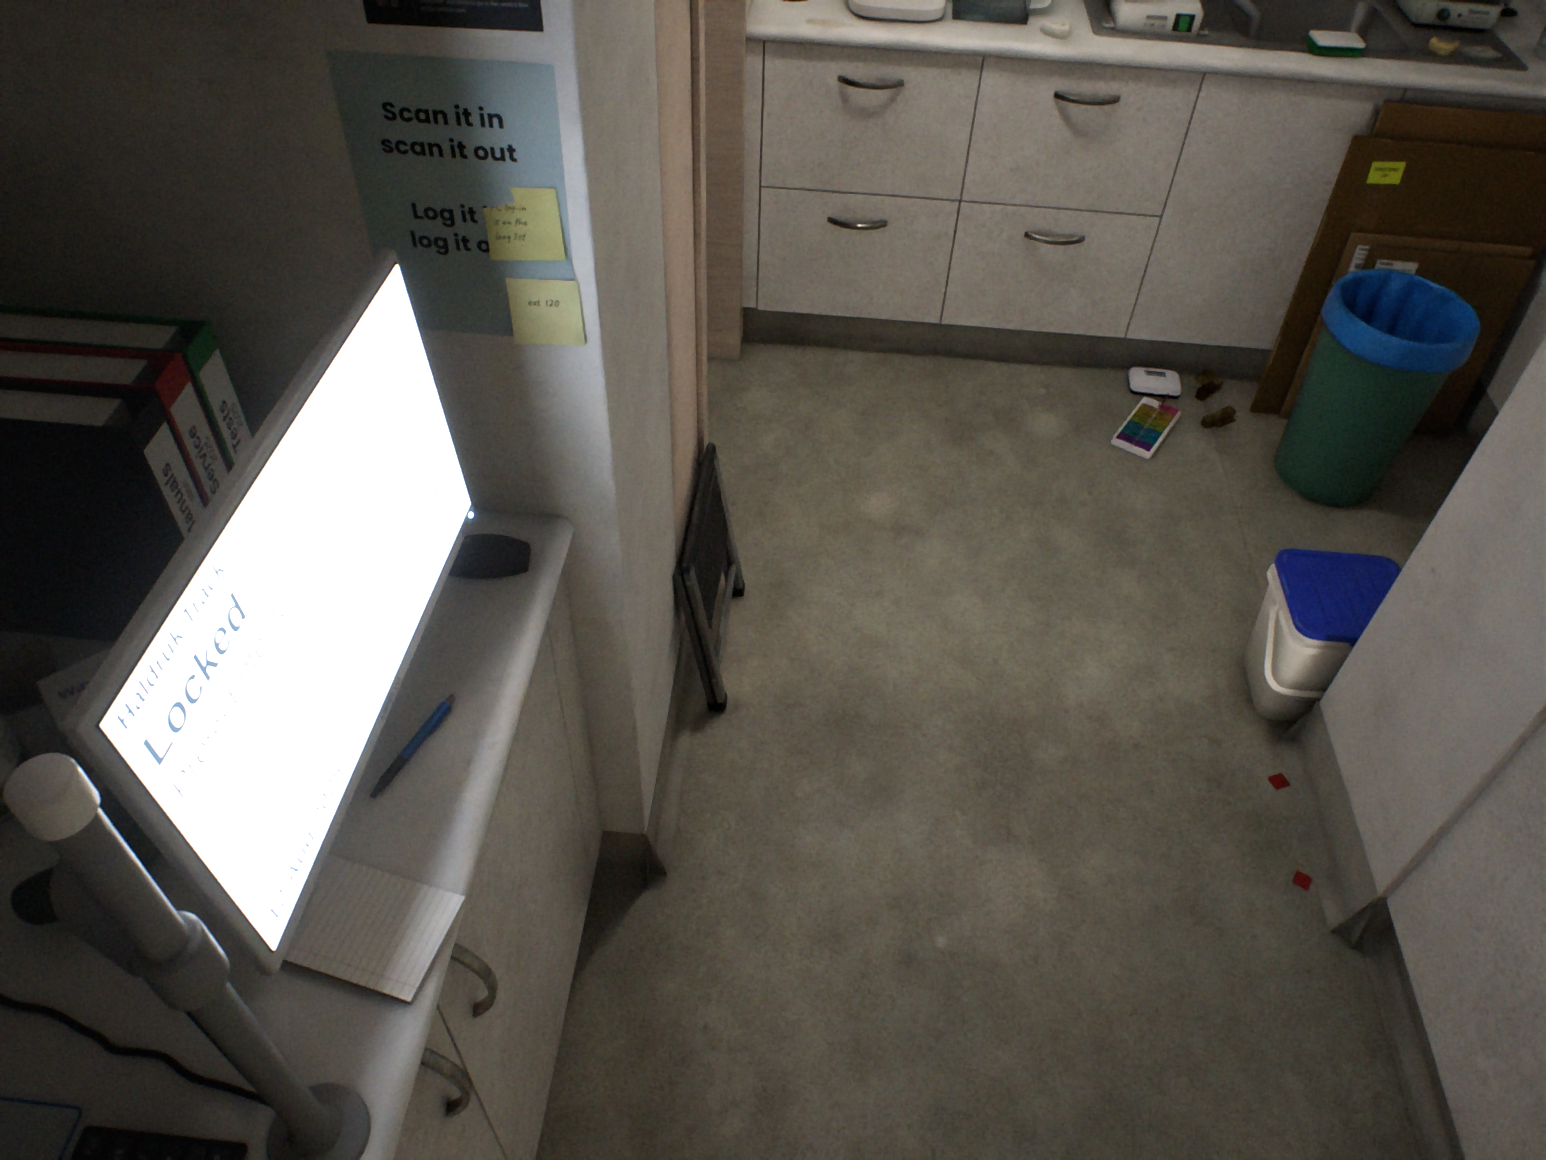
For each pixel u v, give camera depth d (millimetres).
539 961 1521
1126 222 2815
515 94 1029
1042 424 2993
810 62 2594
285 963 1005
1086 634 2489
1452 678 1755
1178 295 2950
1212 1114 1793
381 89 1035
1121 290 2953
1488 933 1629
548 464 1356
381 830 1101
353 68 1023
